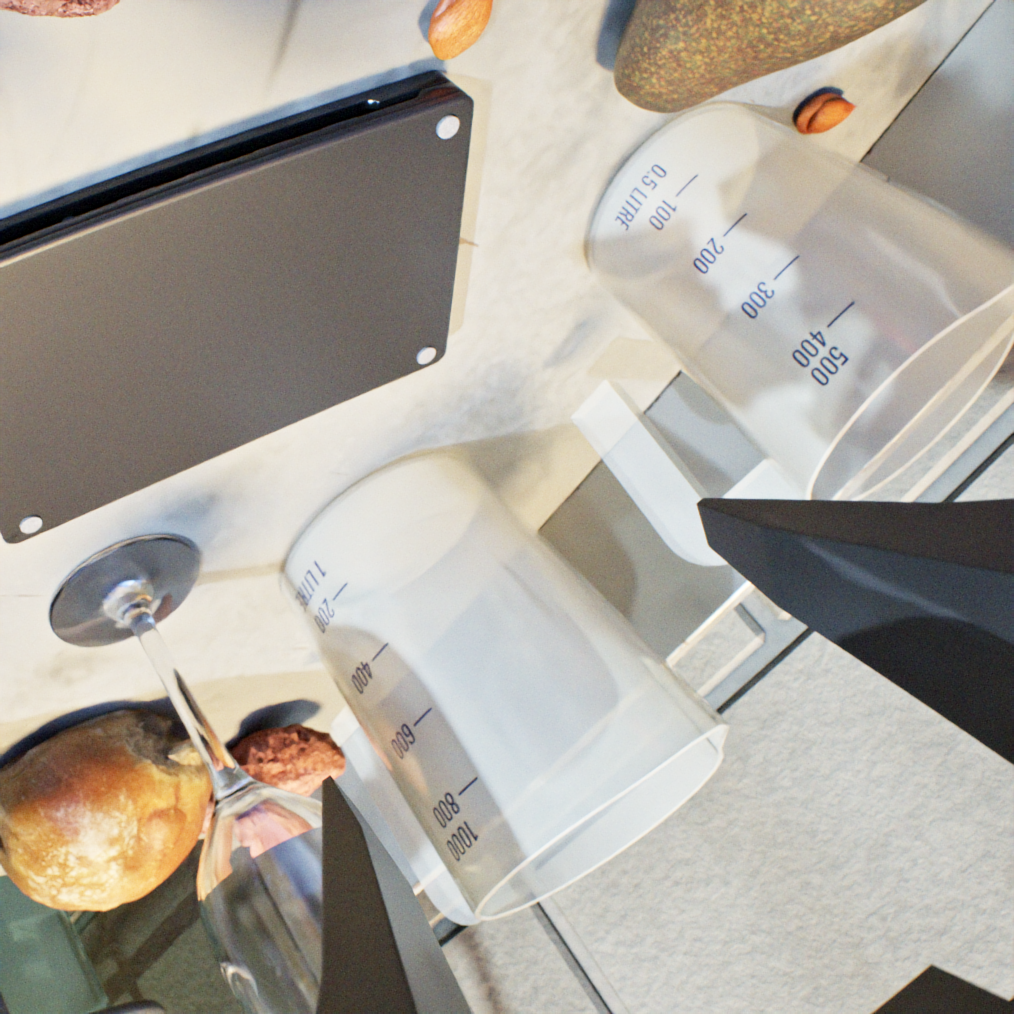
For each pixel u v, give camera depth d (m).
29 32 0.212
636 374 0.439
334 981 0.120
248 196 0.253
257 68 0.244
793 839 0.483
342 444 0.380
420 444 0.403
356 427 0.376
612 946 0.553
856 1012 0.456
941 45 0.357
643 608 0.467
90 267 0.247
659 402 0.461
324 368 0.316
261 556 0.412
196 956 0.808
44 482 0.297
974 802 0.422
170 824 0.438
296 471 0.379
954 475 0.435
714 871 0.512
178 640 0.431
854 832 0.462
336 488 0.400
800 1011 0.476
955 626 0.119
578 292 0.375
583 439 0.461
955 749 0.429
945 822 0.431
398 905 0.135
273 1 0.232
